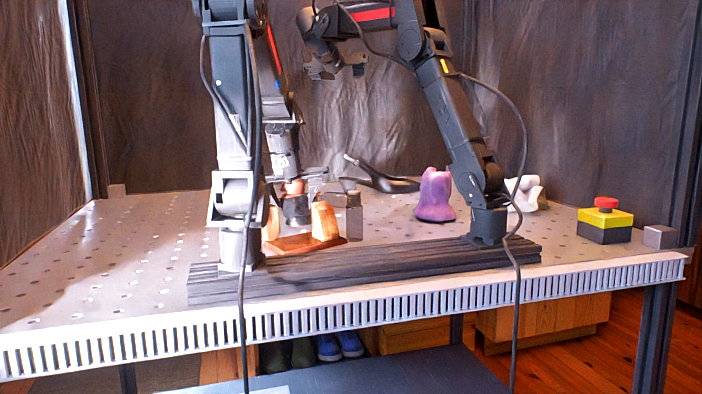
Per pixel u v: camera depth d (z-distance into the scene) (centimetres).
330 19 95.8
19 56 91.3
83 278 73.3
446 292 69.0
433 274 72.3
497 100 142.9
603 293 209.4
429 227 98.9
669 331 88.7
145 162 136.1
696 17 77.6
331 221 88.0
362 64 111.3
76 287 69.8
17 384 189.1
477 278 71.9
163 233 97.2
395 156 157.0
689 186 81.4
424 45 78.6
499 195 79.4
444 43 81.8
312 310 63.4
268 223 86.0
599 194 105.8
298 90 143.6
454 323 170.8
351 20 89.4
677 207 82.9
